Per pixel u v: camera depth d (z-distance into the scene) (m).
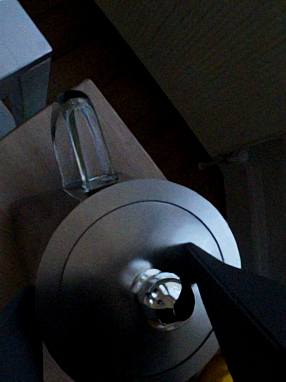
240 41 0.608
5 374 0.080
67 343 0.098
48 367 0.233
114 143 0.266
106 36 1.057
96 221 0.105
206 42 0.682
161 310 0.088
